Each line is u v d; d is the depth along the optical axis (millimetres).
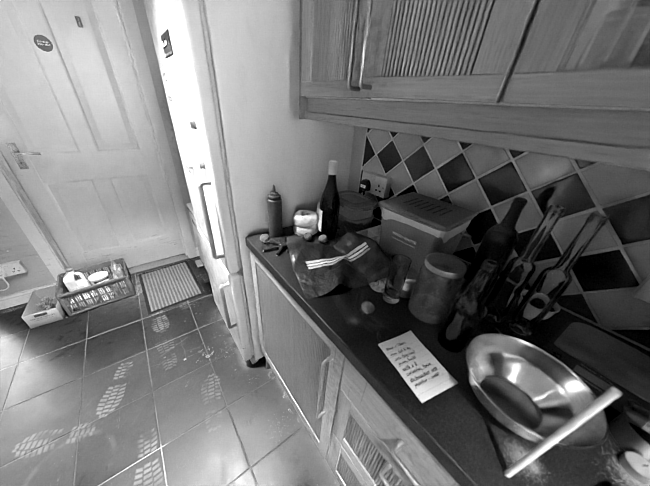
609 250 595
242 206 953
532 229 704
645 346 590
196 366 1442
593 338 583
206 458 1079
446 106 468
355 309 657
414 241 730
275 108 858
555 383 462
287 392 1141
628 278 581
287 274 774
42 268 1773
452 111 462
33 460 1045
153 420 1194
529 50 342
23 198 1586
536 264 720
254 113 825
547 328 633
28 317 1572
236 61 729
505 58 363
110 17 1497
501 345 514
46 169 1626
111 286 1781
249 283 1151
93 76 1566
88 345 1525
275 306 944
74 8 1408
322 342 690
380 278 741
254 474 1041
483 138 429
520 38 347
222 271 1181
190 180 1196
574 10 301
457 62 416
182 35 670
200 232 1434
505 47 360
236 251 1039
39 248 1702
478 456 391
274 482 1023
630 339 607
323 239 933
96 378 1354
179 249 2392
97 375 1368
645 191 528
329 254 880
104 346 1525
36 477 1000
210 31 665
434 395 470
